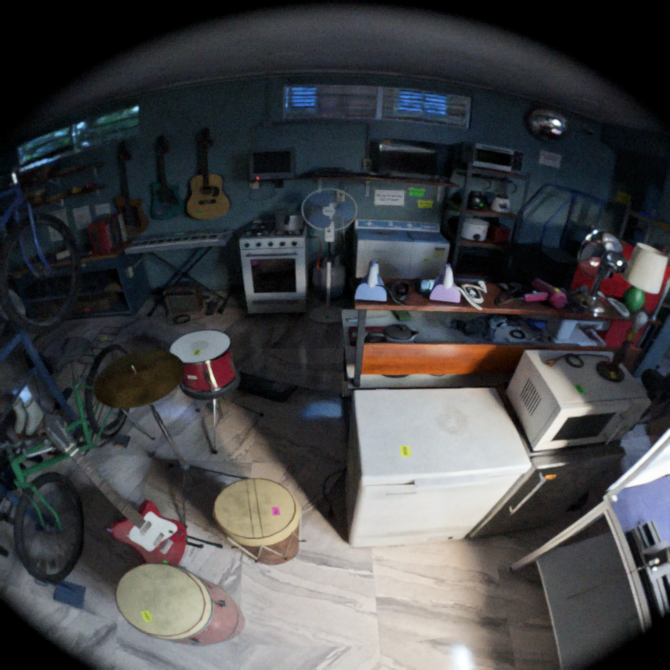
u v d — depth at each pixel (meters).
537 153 2.728
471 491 1.241
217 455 2.123
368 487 1.164
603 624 0.979
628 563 0.764
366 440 1.237
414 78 2.240
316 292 3.587
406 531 1.503
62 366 1.435
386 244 3.006
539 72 1.340
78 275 1.628
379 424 1.297
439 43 1.179
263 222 3.176
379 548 1.669
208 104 2.350
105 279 3.315
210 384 1.834
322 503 1.890
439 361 1.495
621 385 1.132
